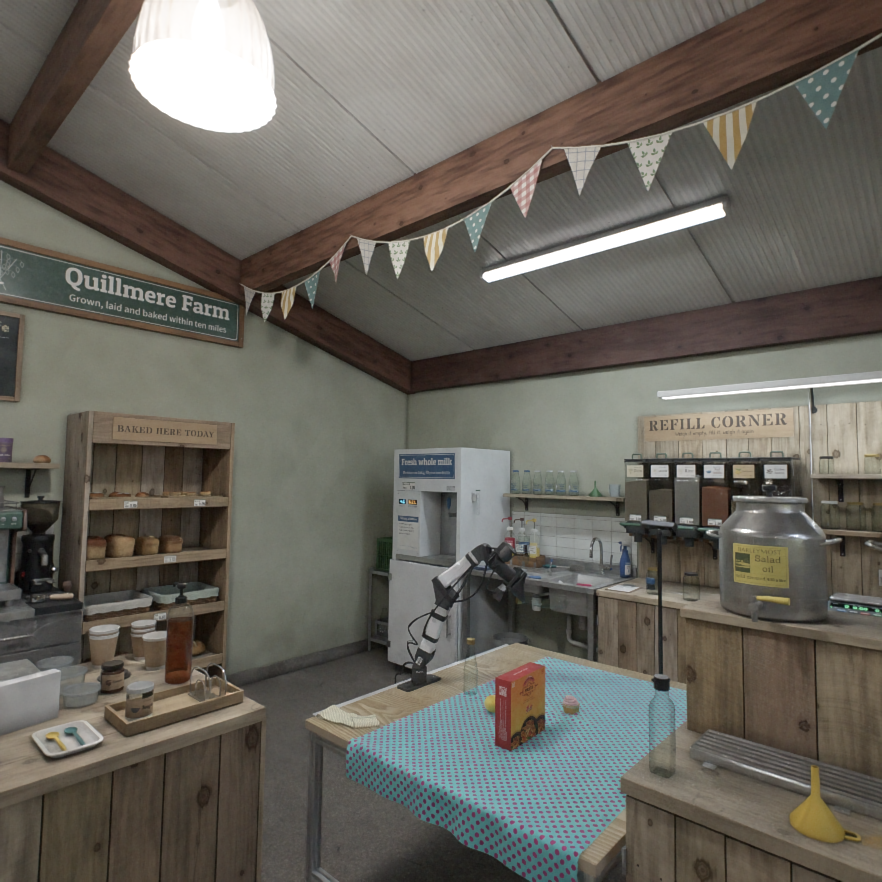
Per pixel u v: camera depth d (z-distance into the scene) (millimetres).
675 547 3769
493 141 2639
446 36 2212
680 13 1969
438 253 2812
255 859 1628
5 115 3146
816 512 3250
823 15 1766
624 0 1962
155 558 3427
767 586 1420
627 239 3058
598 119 2275
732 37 1945
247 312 4384
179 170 3328
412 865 2301
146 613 3379
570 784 1597
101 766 1329
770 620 1417
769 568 1419
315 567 4764
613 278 3559
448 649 4191
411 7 2127
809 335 3283
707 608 1546
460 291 4062
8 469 3251
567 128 2371
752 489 3478
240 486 4293
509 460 4719
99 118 3028
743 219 2860
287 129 2849
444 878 2229
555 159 2402
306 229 3654
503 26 2131
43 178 3323
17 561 3260
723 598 1529
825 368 3280
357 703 2148
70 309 3480
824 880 1029
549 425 4505
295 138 2899
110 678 1720
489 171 2645
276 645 4471
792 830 1096
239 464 4293
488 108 2500
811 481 3269
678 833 1203
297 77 2531
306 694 4084
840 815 1147
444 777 1624
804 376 3348
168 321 3922
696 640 1529
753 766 1291
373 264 3930
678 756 1384
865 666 1283
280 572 4519
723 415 3613
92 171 3497
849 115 2216
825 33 1759
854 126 2257
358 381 5174
